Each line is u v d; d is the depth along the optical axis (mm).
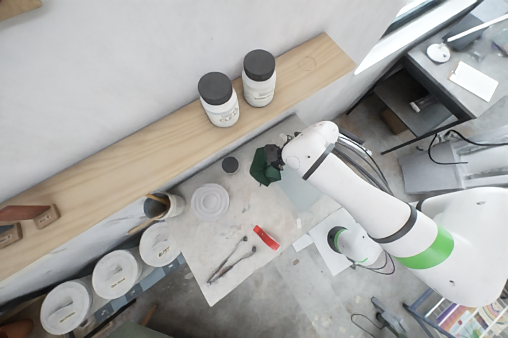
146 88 328
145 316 1401
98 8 207
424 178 1542
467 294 293
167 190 829
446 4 1144
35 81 229
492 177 1106
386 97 1489
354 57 790
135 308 1413
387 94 1497
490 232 311
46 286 990
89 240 789
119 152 385
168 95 371
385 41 1046
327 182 380
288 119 935
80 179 368
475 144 1166
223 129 407
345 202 380
